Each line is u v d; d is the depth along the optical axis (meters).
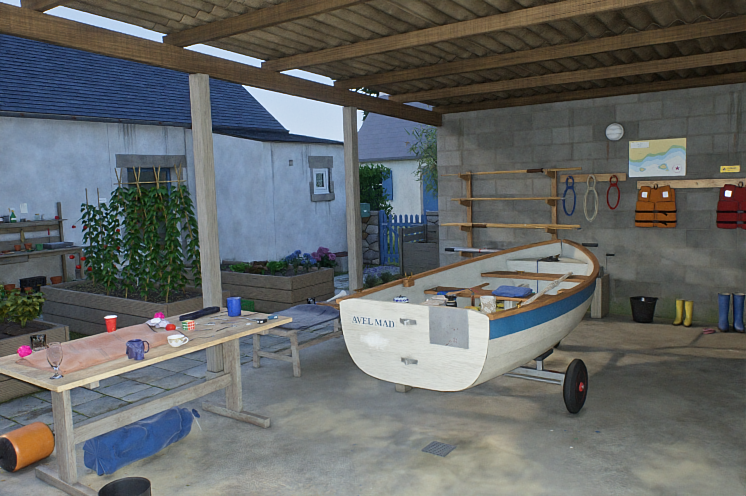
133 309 6.581
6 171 9.075
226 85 13.953
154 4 4.272
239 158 10.836
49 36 4.072
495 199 8.018
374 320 3.886
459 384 3.568
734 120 6.474
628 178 7.153
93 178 10.190
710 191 6.672
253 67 5.579
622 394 4.696
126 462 3.676
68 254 9.882
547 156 7.689
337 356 5.983
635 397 4.624
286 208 11.000
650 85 6.979
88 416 4.627
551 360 5.617
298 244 11.292
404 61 5.984
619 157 7.188
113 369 3.244
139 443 3.742
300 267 8.827
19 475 3.696
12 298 5.339
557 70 6.414
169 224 6.522
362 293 4.324
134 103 11.066
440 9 4.392
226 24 4.555
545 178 7.733
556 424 4.176
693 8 4.526
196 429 4.302
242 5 4.402
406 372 3.781
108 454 3.599
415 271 10.757
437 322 3.608
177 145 11.534
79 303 7.232
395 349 3.813
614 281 7.365
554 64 6.247
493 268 5.867
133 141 10.776
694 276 6.849
